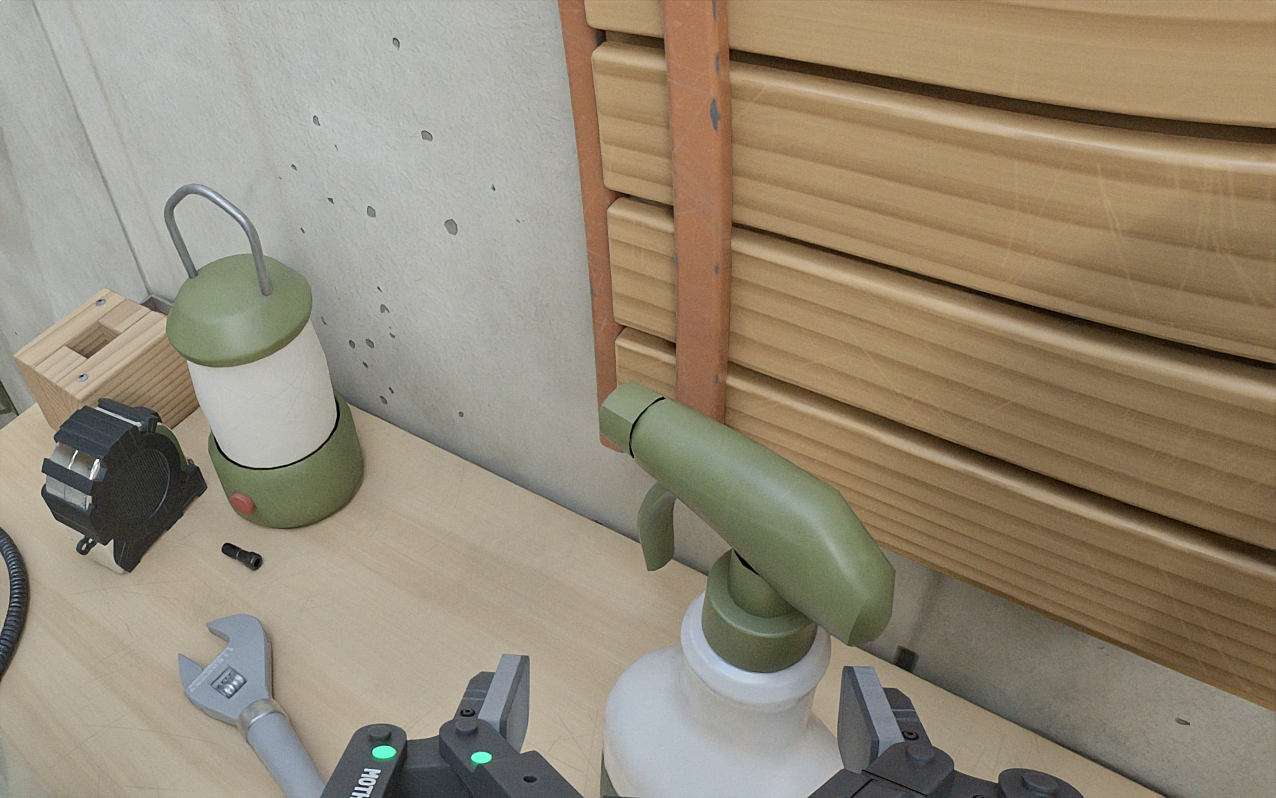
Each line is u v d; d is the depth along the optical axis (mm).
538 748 431
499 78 410
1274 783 293
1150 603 244
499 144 434
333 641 520
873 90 240
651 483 481
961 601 354
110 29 634
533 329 489
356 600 537
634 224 334
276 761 446
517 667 225
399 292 562
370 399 659
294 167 570
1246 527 214
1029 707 352
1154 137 189
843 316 282
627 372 381
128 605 585
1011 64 200
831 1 229
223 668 513
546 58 384
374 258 562
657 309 348
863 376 287
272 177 594
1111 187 196
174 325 541
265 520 591
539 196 433
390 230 535
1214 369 203
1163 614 242
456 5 404
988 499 270
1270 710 279
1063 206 207
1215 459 210
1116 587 249
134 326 688
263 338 515
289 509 580
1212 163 179
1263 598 220
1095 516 243
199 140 633
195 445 682
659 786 282
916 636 384
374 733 200
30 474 710
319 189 564
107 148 741
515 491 562
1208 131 188
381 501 590
